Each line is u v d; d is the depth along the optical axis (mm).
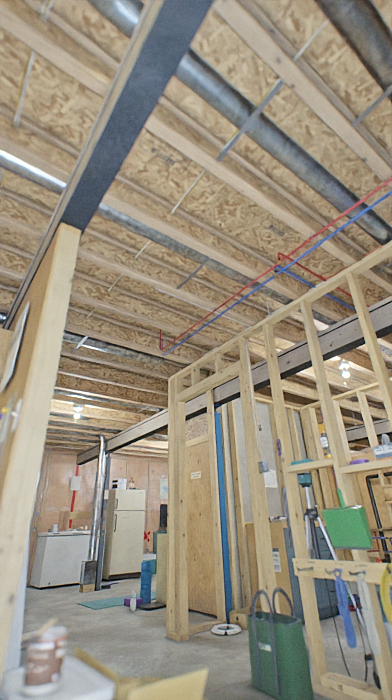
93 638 3051
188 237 2153
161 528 8345
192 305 3208
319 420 6125
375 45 1341
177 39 1097
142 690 991
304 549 2233
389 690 1660
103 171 1481
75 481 7570
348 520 1946
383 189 2165
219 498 3801
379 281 2604
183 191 2126
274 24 1431
